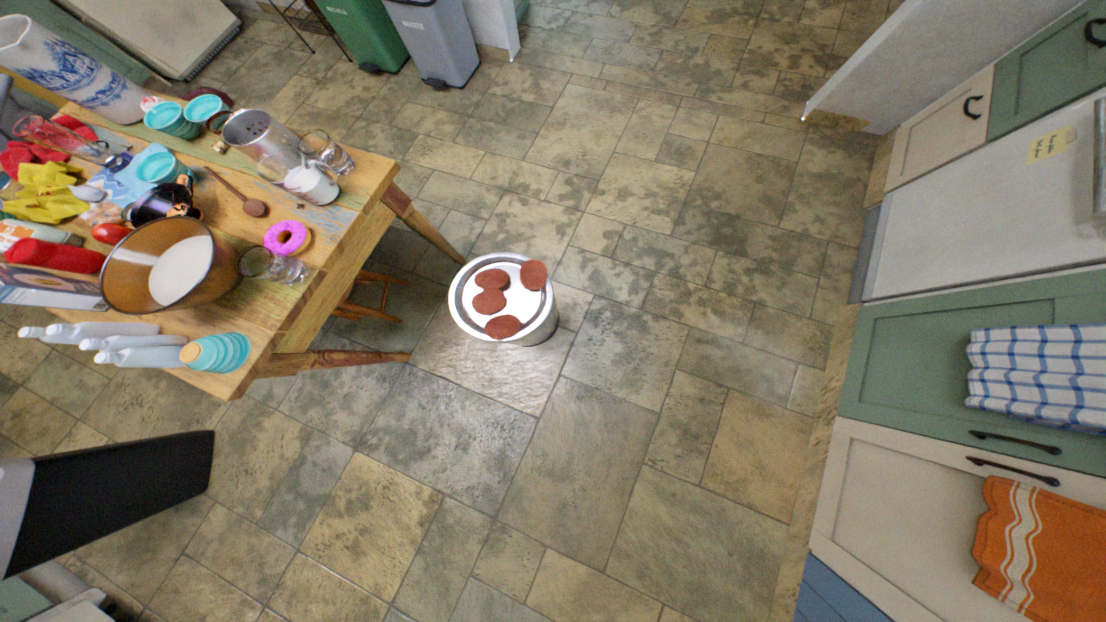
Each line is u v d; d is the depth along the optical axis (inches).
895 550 30.61
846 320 48.34
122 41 69.77
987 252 33.75
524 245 58.92
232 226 28.98
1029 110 35.82
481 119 69.26
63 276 28.86
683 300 53.27
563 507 45.59
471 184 64.13
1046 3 37.85
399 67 74.94
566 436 48.40
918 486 31.04
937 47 45.08
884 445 35.29
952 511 27.97
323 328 57.32
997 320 30.70
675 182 60.31
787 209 56.69
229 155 31.69
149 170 29.28
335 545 46.55
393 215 34.83
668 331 51.91
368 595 44.32
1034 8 38.54
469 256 59.20
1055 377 23.26
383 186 29.69
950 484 28.86
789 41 68.55
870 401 39.24
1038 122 35.09
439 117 70.38
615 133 64.99
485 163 65.43
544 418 49.43
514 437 48.98
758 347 49.99
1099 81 30.86
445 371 52.99
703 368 49.72
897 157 52.15
